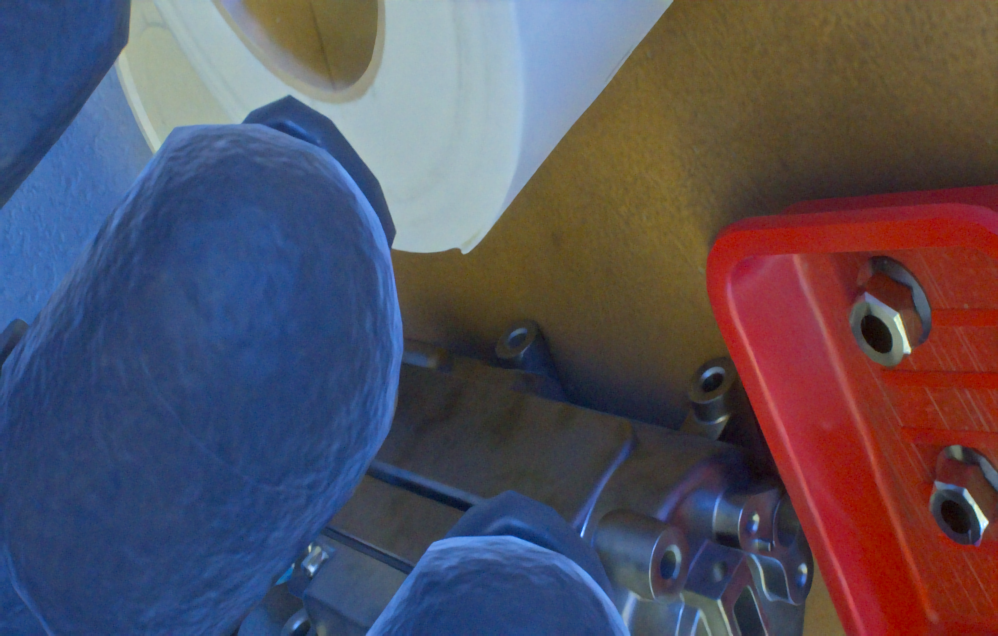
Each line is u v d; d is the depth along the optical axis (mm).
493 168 289
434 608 60
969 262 349
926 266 361
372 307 59
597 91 320
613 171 446
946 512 392
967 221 306
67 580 58
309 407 56
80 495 57
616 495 415
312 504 59
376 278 60
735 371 447
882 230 328
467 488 452
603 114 435
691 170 418
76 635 59
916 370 385
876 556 424
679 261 446
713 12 376
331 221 58
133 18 463
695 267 442
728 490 416
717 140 403
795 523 427
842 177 373
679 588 394
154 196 58
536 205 488
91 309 57
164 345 55
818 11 348
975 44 316
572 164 460
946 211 311
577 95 298
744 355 395
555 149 463
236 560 59
